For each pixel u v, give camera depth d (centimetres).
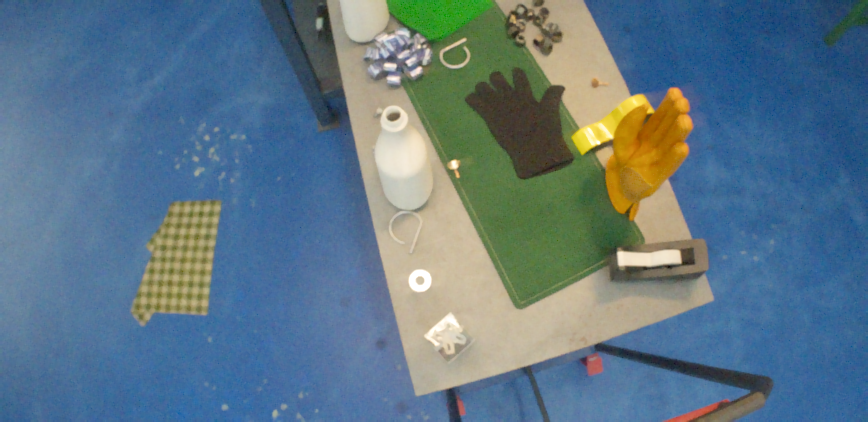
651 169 67.0
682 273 70.0
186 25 193.7
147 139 175.3
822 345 144.2
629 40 185.9
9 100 185.9
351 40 90.8
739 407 50.3
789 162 167.6
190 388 144.6
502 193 79.7
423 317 73.7
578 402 142.4
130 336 150.1
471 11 91.5
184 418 141.3
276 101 178.9
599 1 192.7
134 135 176.1
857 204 161.3
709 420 50.1
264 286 155.9
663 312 73.1
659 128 64.1
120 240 161.7
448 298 74.6
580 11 92.4
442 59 87.8
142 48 190.7
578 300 74.1
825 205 161.5
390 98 86.3
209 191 167.4
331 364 147.6
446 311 74.0
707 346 146.5
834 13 194.2
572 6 92.9
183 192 167.5
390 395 144.3
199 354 148.4
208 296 154.8
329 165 169.7
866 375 139.2
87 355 147.5
